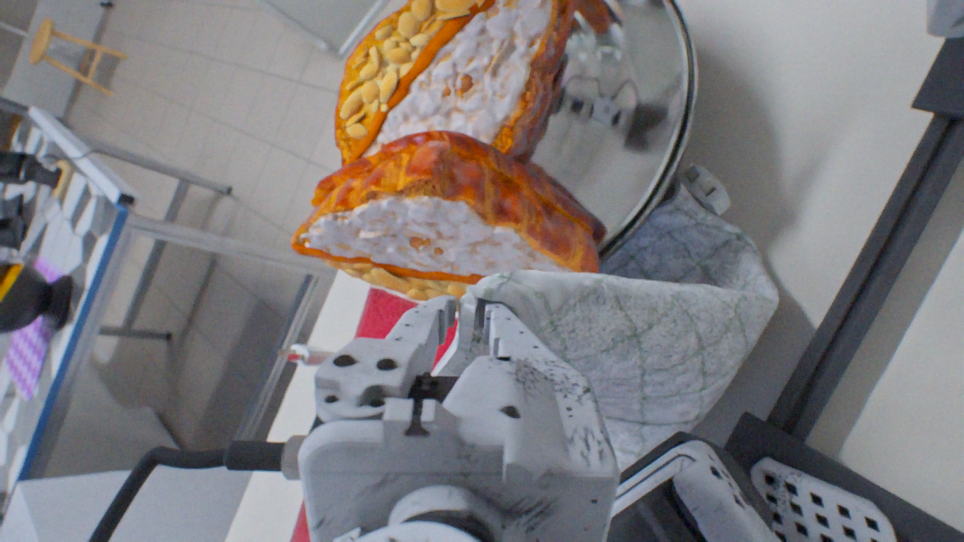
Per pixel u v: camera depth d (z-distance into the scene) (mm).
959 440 241
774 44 324
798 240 296
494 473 100
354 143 281
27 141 1644
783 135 311
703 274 314
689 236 316
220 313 2224
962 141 246
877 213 277
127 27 3612
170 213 2201
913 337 259
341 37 2033
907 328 261
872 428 261
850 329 258
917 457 249
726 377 265
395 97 267
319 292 1889
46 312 1159
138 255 2782
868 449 260
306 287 1595
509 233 225
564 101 287
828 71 304
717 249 311
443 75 257
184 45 2990
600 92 287
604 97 287
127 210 1193
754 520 157
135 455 1964
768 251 304
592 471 101
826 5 311
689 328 233
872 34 294
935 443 246
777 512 241
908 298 263
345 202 242
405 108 266
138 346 2584
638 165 282
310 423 489
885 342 265
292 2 1841
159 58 3162
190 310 2368
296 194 2084
